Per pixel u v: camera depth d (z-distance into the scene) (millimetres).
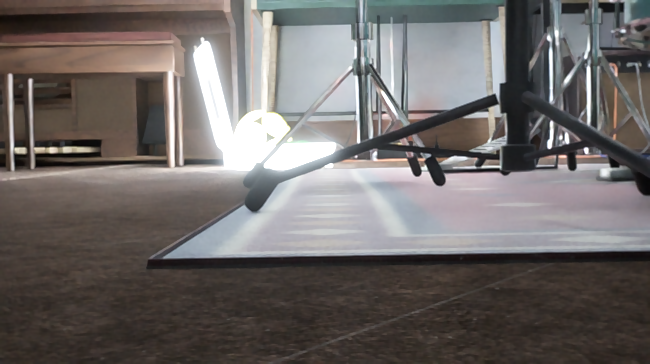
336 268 582
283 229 793
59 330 402
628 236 683
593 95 1813
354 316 421
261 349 357
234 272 573
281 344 365
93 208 1196
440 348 353
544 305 439
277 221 875
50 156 4275
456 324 398
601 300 449
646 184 1118
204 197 1395
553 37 2188
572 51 2221
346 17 3983
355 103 4302
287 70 4298
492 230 749
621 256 587
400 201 1131
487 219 852
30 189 1784
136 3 3673
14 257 675
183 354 351
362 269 575
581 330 380
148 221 973
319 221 866
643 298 452
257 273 567
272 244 678
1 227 935
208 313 436
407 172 2160
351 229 781
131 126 3927
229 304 459
